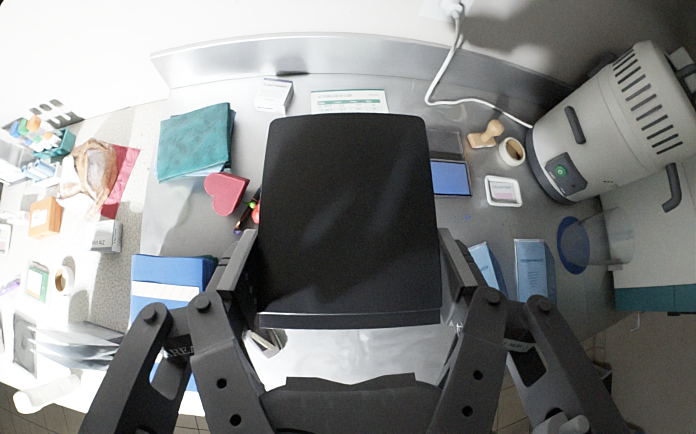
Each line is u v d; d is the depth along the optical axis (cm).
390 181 10.2
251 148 41.3
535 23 33.7
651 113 22.7
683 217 30.7
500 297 7.4
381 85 48.6
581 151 37.8
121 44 26.4
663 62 18.5
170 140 34.8
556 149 43.3
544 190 51.4
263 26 34.0
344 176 10.1
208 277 30.6
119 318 34.1
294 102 44.4
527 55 42.4
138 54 30.2
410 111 48.4
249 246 9.1
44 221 29.7
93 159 32.5
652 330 102.8
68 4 14.3
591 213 54.0
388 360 38.7
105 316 33.3
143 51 30.1
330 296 9.2
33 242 30.5
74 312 31.4
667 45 26.9
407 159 10.5
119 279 35.6
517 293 45.1
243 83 43.5
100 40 23.3
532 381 6.7
